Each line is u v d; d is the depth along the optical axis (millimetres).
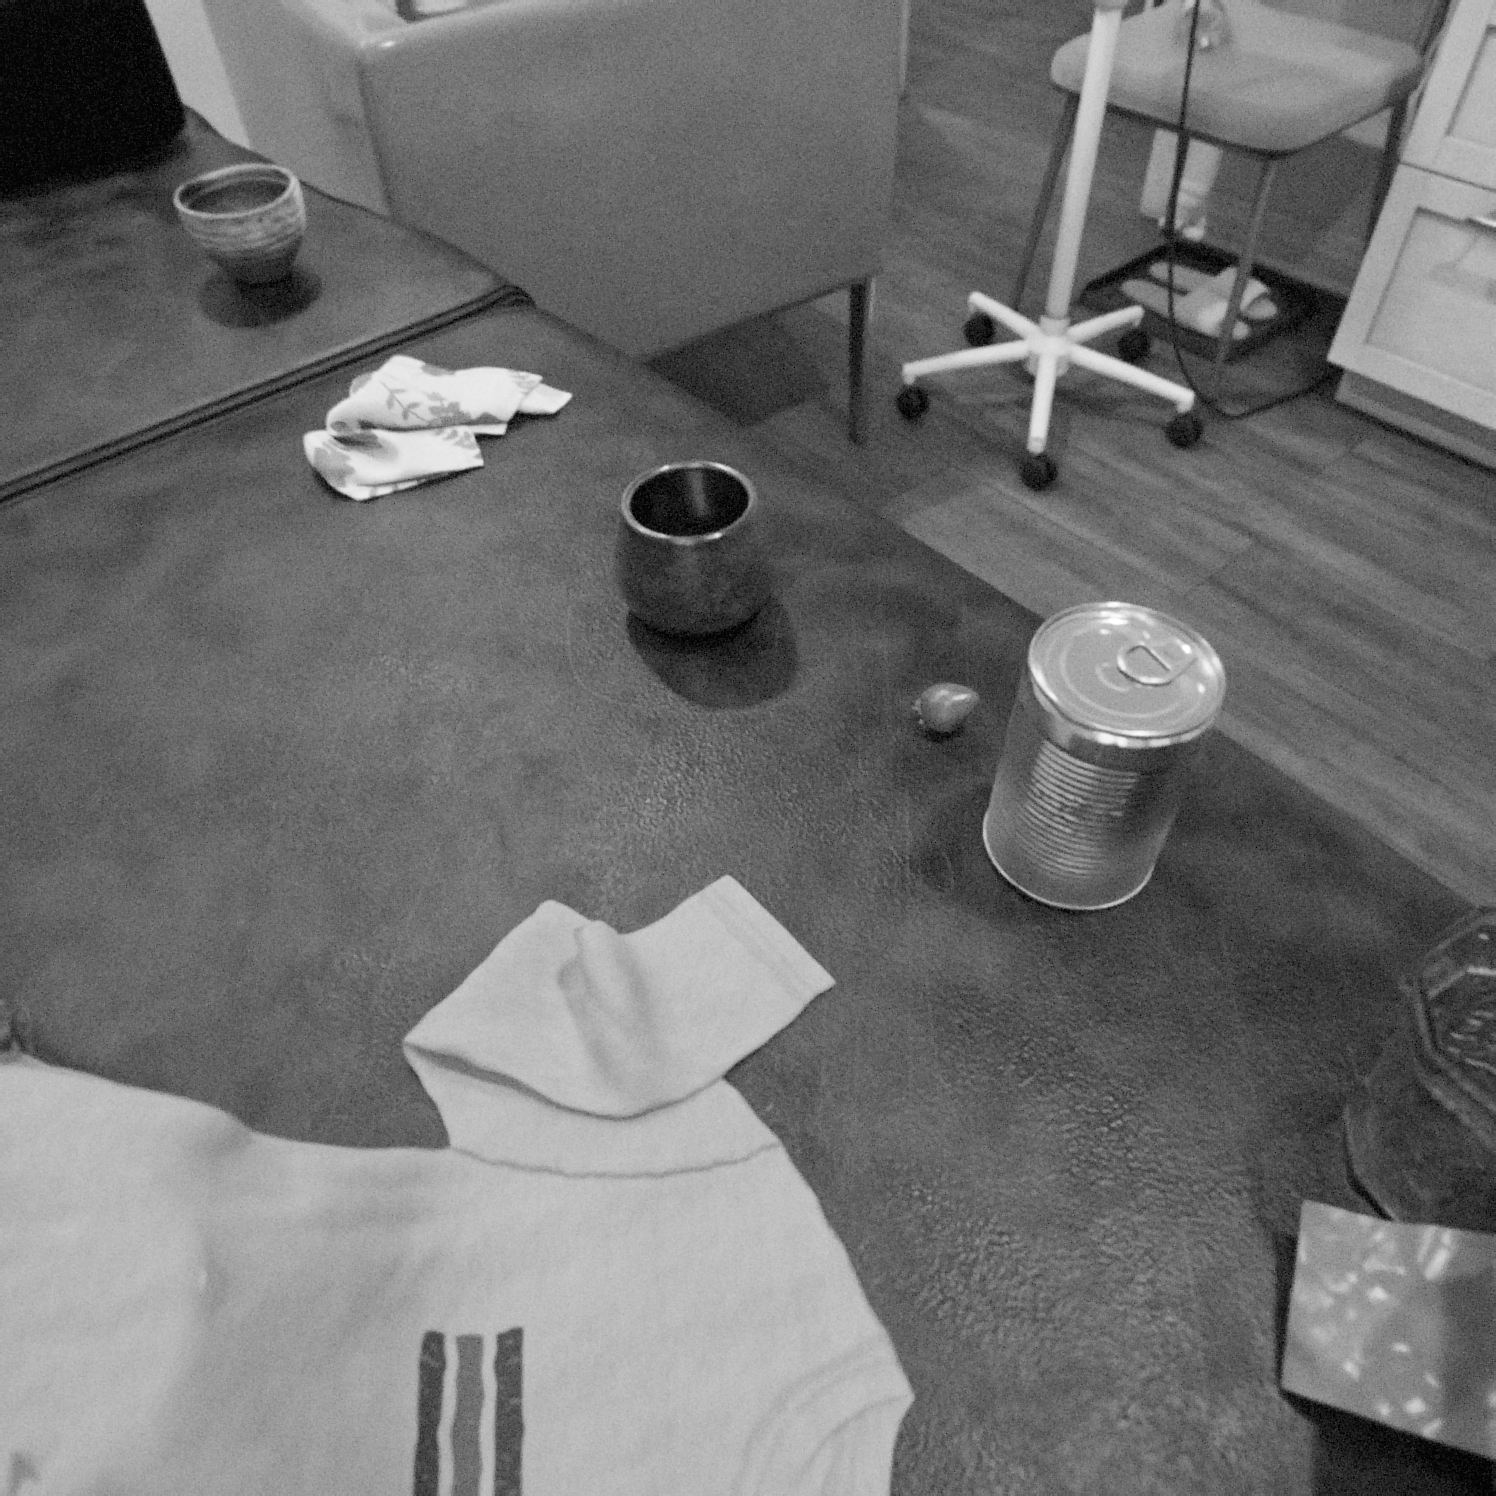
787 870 515
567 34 1250
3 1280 312
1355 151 2093
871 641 621
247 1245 336
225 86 2068
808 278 1626
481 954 490
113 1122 339
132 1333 304
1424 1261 366
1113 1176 420
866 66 1470
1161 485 1826
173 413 810
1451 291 1696
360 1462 336
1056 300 1846
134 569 674
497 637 624
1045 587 1671
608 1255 404
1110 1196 415
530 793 549
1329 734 1466
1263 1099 439
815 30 1402
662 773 556
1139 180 2584
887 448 1917
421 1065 453
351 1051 462
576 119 1304
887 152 1571
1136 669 445
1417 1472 357
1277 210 2253
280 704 595
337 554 676
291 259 905
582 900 507
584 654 613
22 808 553
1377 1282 371
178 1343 303
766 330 2188
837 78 1456
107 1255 315
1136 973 477
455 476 726
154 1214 323
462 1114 440
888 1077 448
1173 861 519
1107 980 474
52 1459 284
